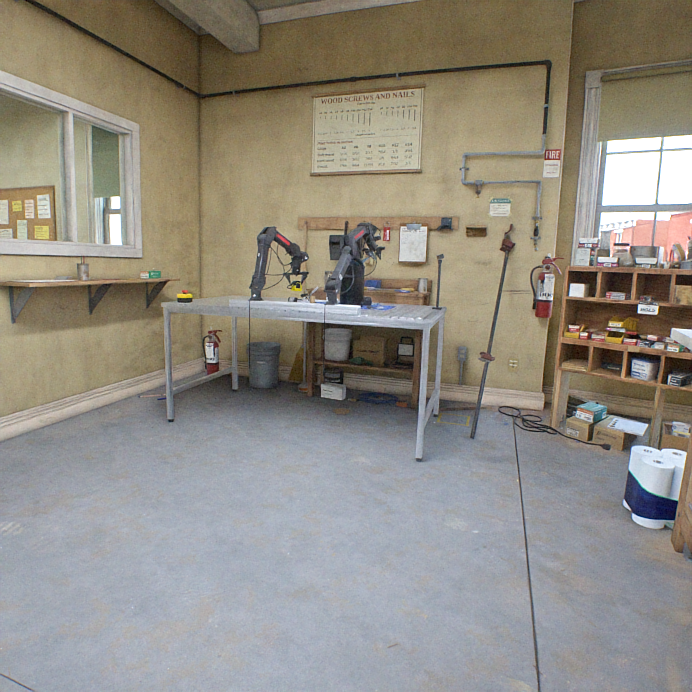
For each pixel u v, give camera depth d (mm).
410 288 3500
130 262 3485
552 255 3353
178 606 1388
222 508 1976
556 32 3128
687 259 2610
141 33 3361
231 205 4139
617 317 2924
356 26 3561
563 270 3576
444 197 3540
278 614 1374
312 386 3724
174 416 3139
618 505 2075
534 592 1494
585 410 2917
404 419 3227
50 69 2700
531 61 3208
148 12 3403
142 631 1282
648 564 1640
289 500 2065
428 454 2627
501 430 3051
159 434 2801
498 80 3296
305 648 1249
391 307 2956
